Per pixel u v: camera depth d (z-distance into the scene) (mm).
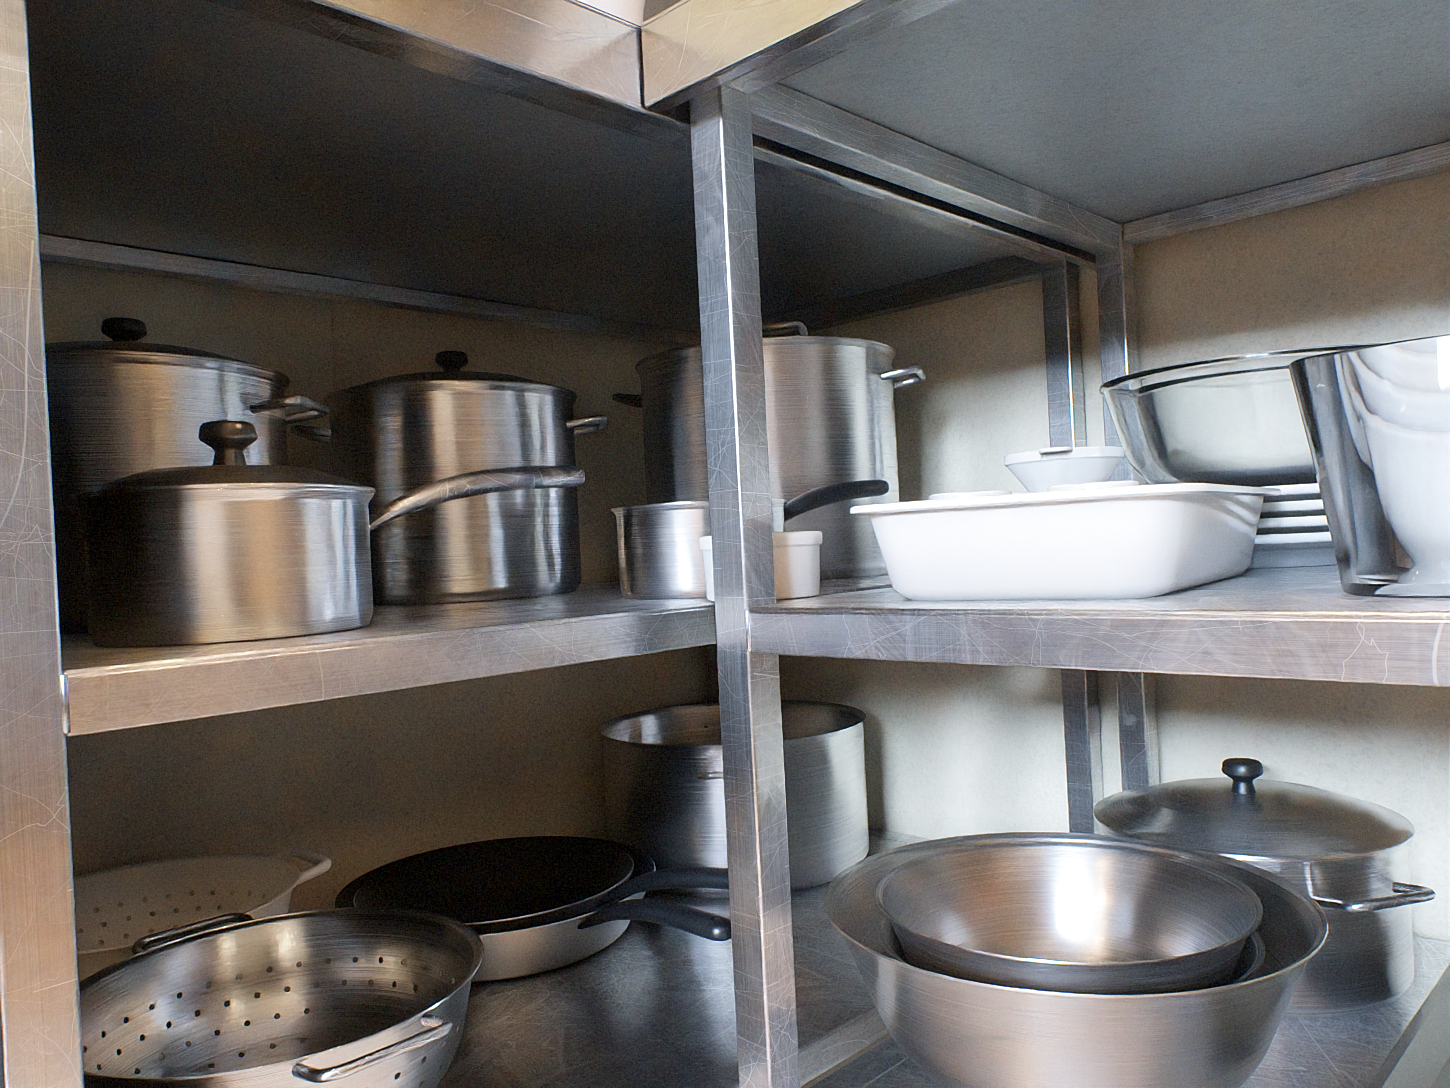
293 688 544
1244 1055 614
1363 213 996
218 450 652
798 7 587
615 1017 880
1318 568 803
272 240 1017
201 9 593
